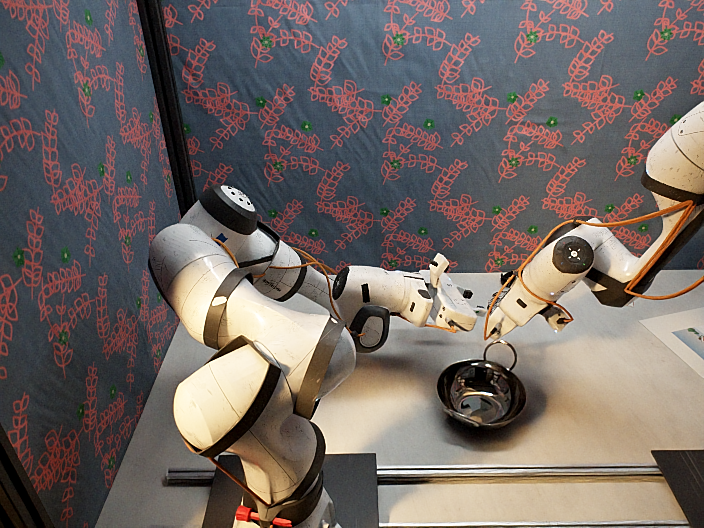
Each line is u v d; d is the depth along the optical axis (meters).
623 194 1.463
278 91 1.321
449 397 1.183
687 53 1.272
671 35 1.252
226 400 0.663
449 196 1.468
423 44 1.263
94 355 0.971
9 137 0.742
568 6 1.220
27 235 0.779
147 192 1.228
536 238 1.536
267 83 1.311
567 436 1.106
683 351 1.303
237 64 1.288
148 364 1.219
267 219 1.506
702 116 0.810
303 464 0.782
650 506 0.976
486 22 1.238
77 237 0.918
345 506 0.958
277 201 1.477
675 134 0.847
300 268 1.081
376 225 1.515
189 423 0.660
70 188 0.898
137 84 1.181
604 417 1.144
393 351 1.324
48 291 0.830
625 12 1.226
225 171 1.431
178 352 1.336
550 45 1.264
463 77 1.302
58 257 0.859
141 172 1.196
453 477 1.023
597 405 1.172
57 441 0.849
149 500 1.004
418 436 1.113
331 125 1.365
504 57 1.278
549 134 1.376
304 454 0.777
